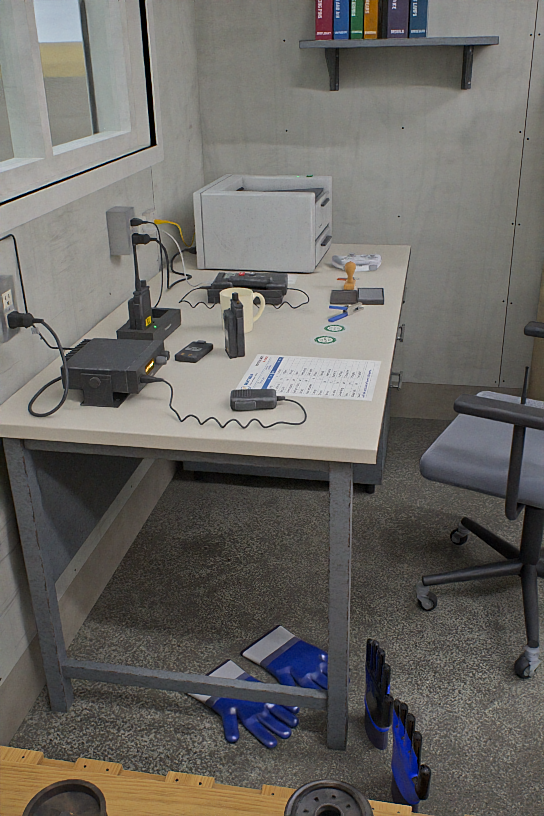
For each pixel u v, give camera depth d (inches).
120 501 91.95
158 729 70.52
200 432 57.92
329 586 61.20
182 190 107.58
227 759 67.44
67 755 68.16
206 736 69.71
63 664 70.55
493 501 103.59
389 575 89.89
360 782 65.10
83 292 78.81
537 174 108.46
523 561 82.71
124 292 89.36
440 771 65.91
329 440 56.36
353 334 76.17
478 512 101.29
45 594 66.95
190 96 108.57
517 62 103.39
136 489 97.04
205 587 88.61
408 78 106.56
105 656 79.01
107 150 88.33
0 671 67.18
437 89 106.46
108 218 83.14
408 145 110.01
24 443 61.41
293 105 110.67
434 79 106.03
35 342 69.77
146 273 95.89
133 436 58.24
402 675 75.85
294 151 113.17
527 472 71.48
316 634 81.29
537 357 112.33
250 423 59.10
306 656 77.12
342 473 56.94
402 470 111.42
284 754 67.79
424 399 124.94
